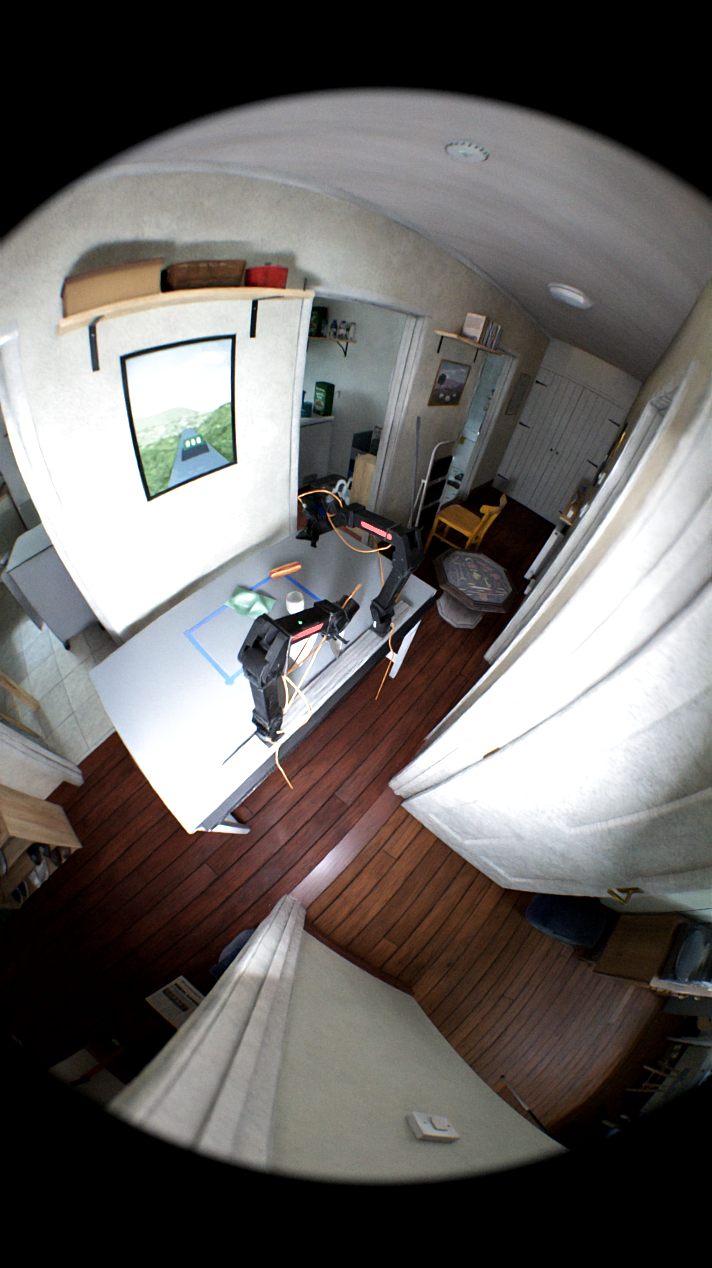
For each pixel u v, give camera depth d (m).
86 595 0.957
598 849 0.625
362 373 2.434
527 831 0.836
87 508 0.699
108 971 0.562
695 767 0.347
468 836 1.244
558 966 1.005
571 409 2.880
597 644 0.436
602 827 0.581
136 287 0.257
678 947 0.519
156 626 1.063
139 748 0.791
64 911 0.677
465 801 1.015
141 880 1.025
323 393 2.581
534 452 3.597
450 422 2.245
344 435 3.071
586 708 0.476
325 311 2.043
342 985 0.649
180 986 0.693
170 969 0.747
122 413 0.601
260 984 0.345
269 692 0.687
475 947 1.127
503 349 1.943
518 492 4.132
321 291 0.738
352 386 2.596
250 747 0.863
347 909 1.216
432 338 1.362
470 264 0.943
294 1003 0.395
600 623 0.425
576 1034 0.580
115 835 1.122
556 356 2.523
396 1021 0.519
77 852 0.956
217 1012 0.192
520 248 0.568
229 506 1.251
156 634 1.043
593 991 0.820
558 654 0.513
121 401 0.569
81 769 1.256
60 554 0.759
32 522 1.812
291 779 1.594
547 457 3.521
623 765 0.478
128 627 1.137
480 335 1.401
